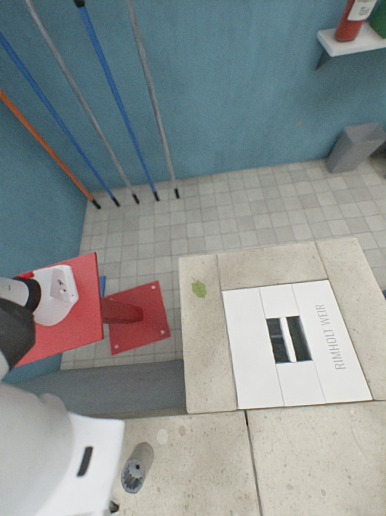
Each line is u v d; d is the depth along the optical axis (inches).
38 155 48.34
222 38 35.30
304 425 13.43
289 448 13.05
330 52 33.11
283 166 65.17
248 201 61.10
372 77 43.45
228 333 16.23
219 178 65.87
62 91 40.64
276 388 14.41
